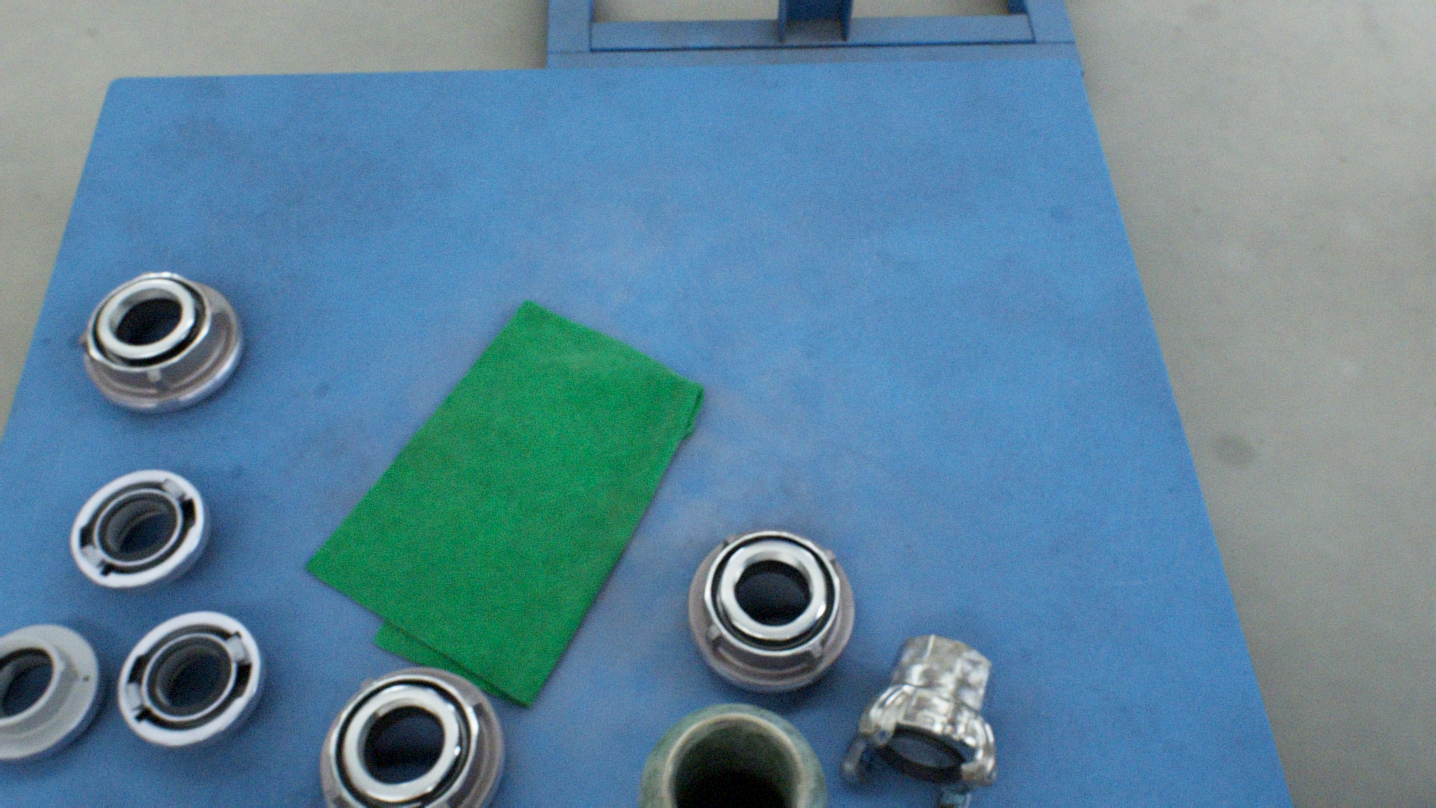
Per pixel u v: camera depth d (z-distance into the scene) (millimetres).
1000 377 1031
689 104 1193
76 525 898
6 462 969
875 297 1073
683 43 1367
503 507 951
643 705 876
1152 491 977
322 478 967
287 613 907
